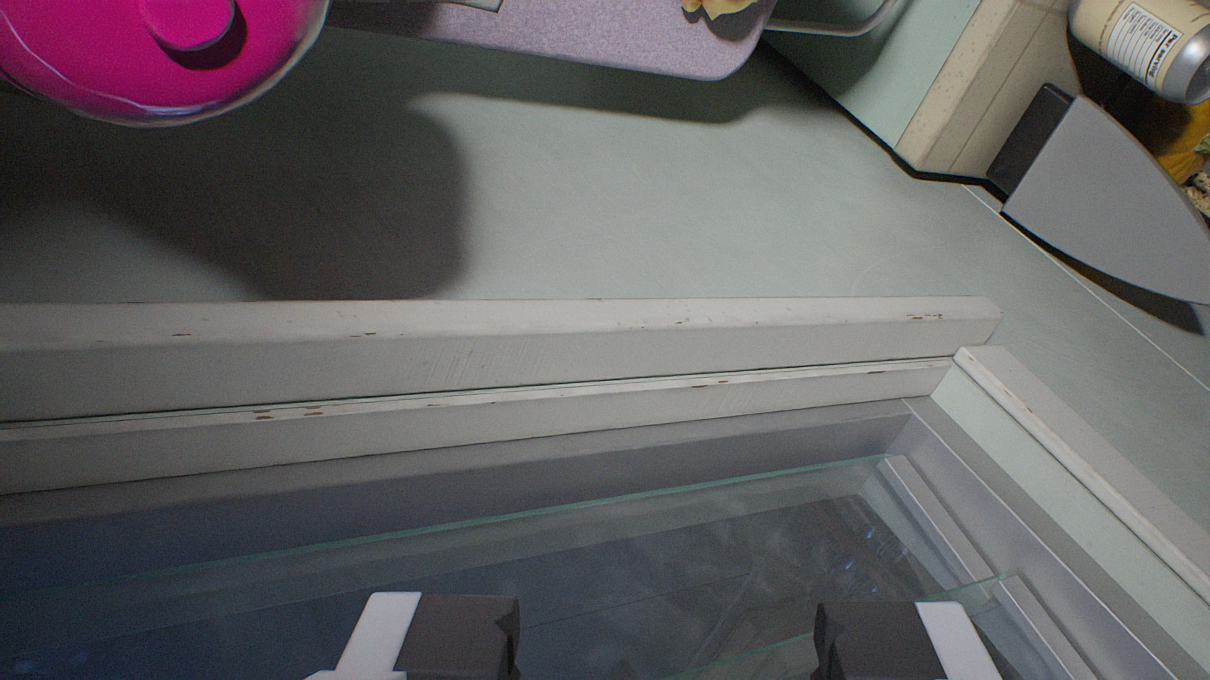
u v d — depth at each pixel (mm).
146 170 501
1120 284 982
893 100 958
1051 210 935
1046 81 951
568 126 739
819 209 815
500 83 747
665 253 655
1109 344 852
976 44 885
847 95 993
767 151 864
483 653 105
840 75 997
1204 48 818
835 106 1036
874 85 971
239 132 560
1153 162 872
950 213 935
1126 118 1070
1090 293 928
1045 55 924
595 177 696
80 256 439
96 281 431
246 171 535
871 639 110
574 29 656
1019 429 673
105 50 243
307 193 543
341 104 629
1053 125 942
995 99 927
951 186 996
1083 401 746
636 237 655
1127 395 787
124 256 450
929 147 924
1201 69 832
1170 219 864
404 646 105
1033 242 970
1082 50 949
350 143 599
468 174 628
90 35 239
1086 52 955
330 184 558
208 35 248
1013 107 950
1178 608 611
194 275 459
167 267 456
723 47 731
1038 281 896
